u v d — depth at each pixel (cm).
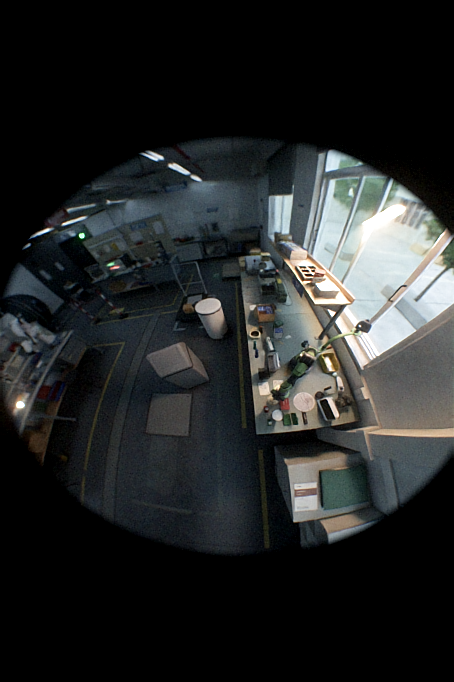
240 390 177.7
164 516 91.5
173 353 125.5
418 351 45.6
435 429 33.3
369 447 58.0
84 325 298.9
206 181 256.3
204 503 102.5
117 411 167.0
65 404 172.7
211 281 345.1
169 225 360.1
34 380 114.6
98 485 105.4
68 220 214.2
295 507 57.8
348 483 60.0
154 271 285.6
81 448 132.5
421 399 43.1
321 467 71.5
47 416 119.0
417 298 217.6
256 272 194.1
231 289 314.0
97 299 376.9
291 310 146.9
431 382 39.4
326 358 107.3
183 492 109.5
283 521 86.7
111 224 315.1
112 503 93.9
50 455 119.3
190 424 155.9
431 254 34.6
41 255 233.2
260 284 181.3
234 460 130.0
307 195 97.5
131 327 268.8
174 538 75.9
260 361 114.1
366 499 51.2
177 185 202.2
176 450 137.9
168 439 145.6
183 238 369.6
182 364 130.4
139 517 87.8
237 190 284.6
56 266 280.1
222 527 86.0
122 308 317.2
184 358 129.5
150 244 276.4
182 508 98.4
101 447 136.2
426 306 213.3
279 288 147.5
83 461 121.9
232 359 205.7
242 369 195.1
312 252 141.2
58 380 188.5
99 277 282.4
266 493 106.8
